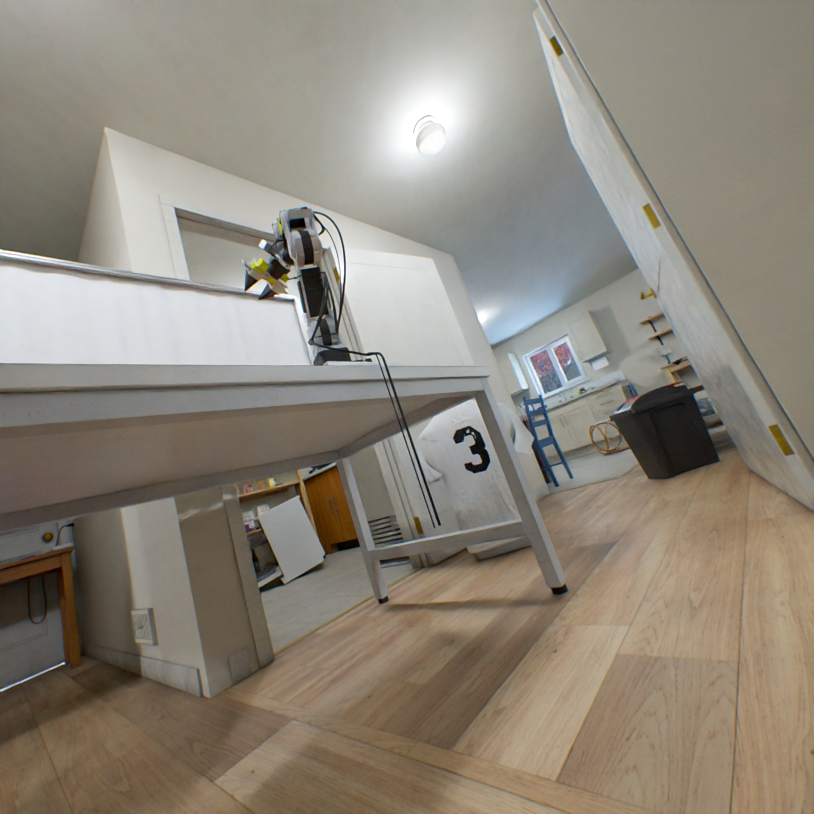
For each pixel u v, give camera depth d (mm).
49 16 1422
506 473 1237
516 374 7029
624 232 2001
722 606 807
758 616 738
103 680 1980
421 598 1553
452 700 791
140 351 1456
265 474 1533
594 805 481
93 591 2672
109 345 1394
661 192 368
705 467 2211
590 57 405
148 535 1656
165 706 1311
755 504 1344
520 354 7293
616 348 6177
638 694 638
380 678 991
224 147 2069
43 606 2985
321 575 3005
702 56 345
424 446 1998
